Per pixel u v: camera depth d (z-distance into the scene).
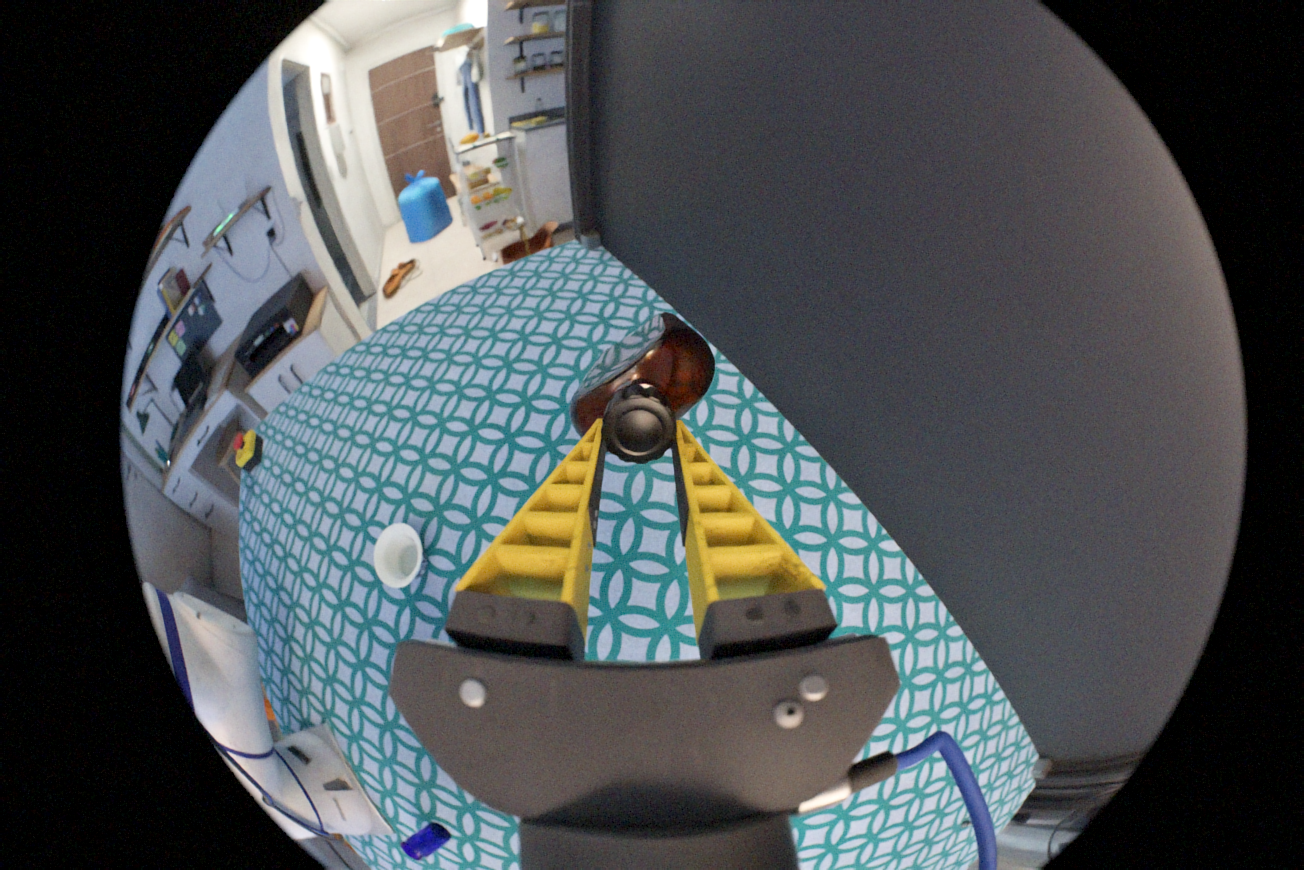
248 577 0.243
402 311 1.737
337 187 1.079
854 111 0.197
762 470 0.488
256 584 0.247
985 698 0.298
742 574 0.103
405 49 0.928
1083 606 0.170
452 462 0.447
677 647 0.357
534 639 0.066
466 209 1.861
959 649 0.351
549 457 0.468
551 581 0.097
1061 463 0.190
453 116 2.031
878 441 0.397
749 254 0.422
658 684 0.057
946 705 0.304
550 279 0.683
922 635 0.368
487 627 0.066
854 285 0.321
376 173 1.922
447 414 0.487
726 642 0.072
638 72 0.340
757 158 0.317
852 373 0.385
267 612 0.233
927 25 0.075
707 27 0.214
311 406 0.460
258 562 0.270
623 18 0.263
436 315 0.609
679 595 0.390
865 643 0.066
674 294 0.623
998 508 0.272
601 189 0.626
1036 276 0.155
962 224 0.190
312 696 0.197
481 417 0.491
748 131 0.300
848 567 0.421
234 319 0.563
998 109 0.094
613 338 0.597
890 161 0.207
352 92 0.921
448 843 0.138
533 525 0.105
